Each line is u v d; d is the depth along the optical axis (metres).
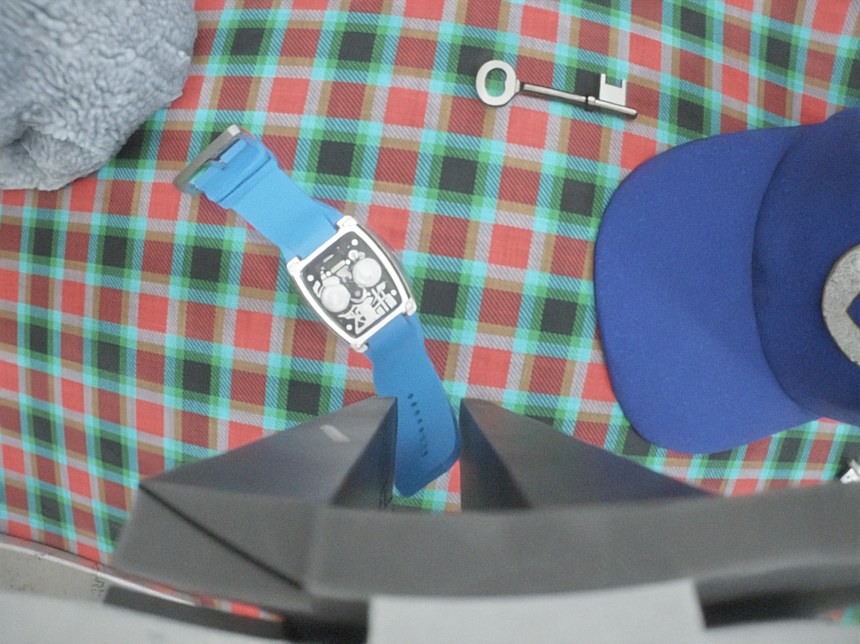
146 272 0.220
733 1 0.202
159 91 0.180
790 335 0.182
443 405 0.143
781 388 0.201
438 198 0.217
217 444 0.231
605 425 0.230
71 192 0.214
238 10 0.204
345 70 0.209
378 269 0.203
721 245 0.199
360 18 0.206
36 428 0.231
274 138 0.213
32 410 0.230
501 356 0.226
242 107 0.211
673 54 0.207
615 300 0.216
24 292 0.221
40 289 0.221
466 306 0.223
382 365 0.185
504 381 0.227
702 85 0.209
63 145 0.174
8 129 0.150
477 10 0.205
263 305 0.222
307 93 0.210
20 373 0.227
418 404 0.153
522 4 0.205
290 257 0.201
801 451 0.234
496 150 0.214
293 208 0.175
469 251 0.220
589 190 0.216
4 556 0.231
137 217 0.217
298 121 0.212
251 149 0.141
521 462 0.057
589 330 0.224
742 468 0.235
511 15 0.206
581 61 0.208
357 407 0.107
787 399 0.202
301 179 0.215
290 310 0.223
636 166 0.215
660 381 0.218
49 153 0.176
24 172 0.194
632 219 0.210
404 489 0.111
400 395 0.162
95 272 0.220
